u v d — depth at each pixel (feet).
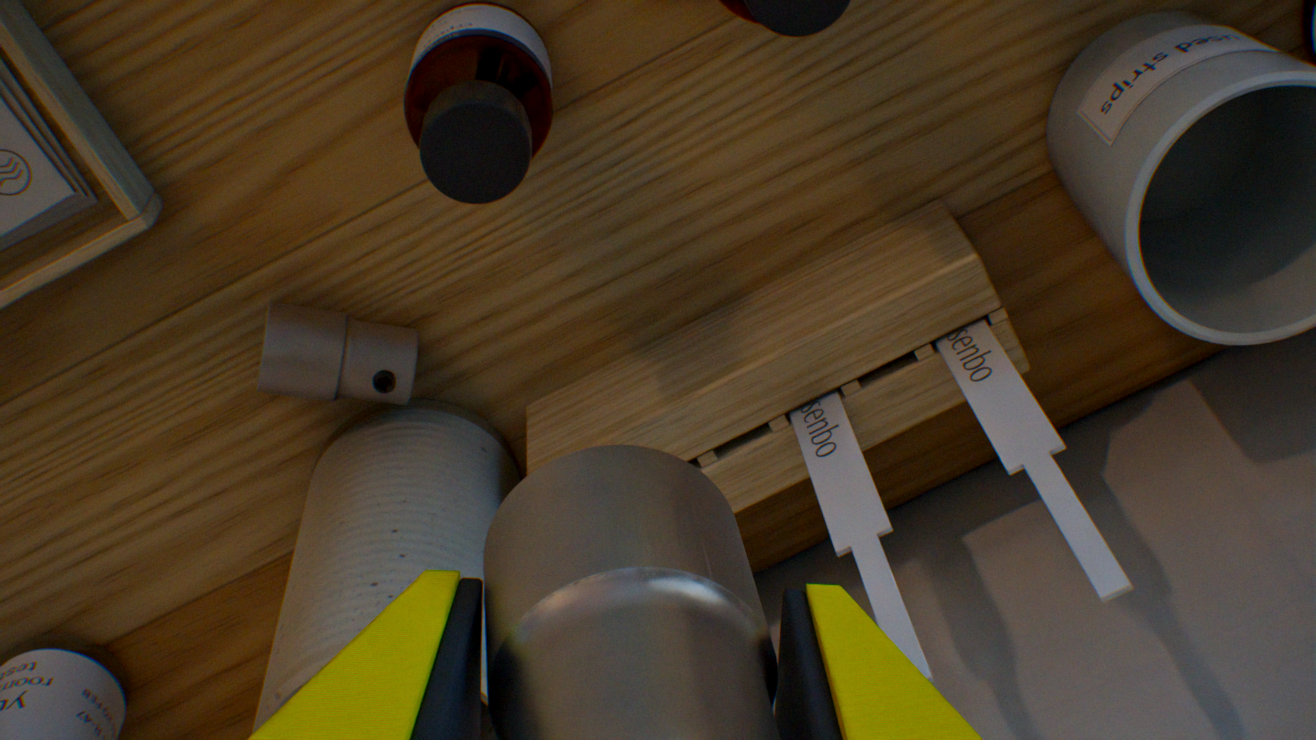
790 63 1.319
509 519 0.445
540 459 1.328
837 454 1.228
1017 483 1.479
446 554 1.198
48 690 1.408
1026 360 1.307
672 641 0.381
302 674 1.080
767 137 1.344
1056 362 1.459
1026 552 1.391
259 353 1.388
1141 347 1.460
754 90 1.326
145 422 1.407
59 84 1.239
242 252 1.348
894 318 1.280
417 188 1.337
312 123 1.306
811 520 1.508
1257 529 1.278
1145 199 1.380
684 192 1.359
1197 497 1.344
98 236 1.277
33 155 1.269
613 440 1.305
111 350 1.375
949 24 1.316
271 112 1.299
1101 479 1.425
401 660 0.387
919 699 0.378
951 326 1.287
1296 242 1.267
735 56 1.312
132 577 1.472
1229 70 1.140
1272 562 1.241
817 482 1.209
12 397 1.386
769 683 0.416
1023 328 1.441
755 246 1.385
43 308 1.354
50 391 1.387
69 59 1.268
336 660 0.385
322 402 1.413
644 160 1.343
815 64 1.321
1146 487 1.386
